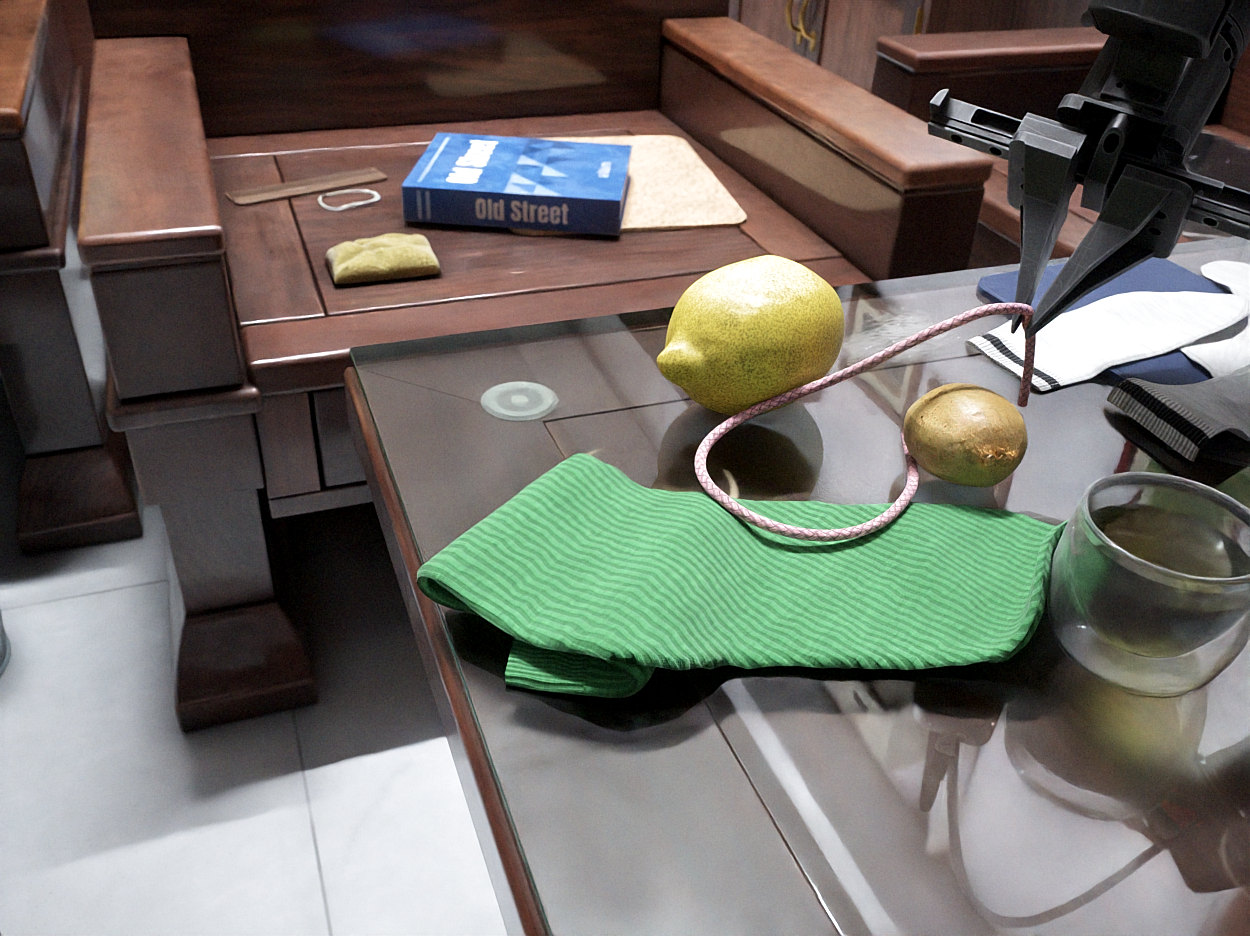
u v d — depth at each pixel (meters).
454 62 1.420
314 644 1.193
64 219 1.184
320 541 1.340
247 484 0.958
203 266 0.845
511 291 1.041
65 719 1.090
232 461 0.941
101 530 1.306
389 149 1.359
